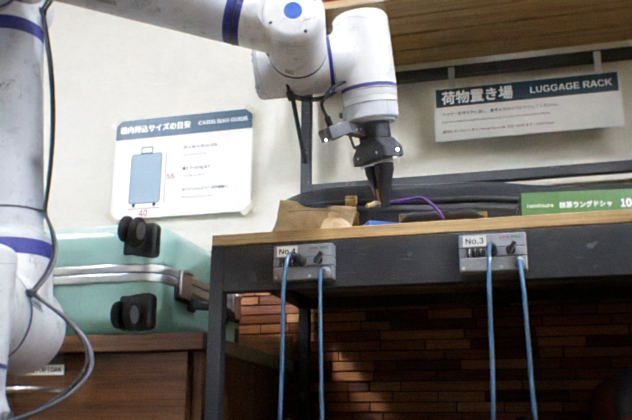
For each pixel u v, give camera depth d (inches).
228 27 50.47
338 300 74.48
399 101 80.39
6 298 45.76
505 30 73.25
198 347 54.94
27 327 49.06
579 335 70.04
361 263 52.29
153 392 55.63
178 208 83.10
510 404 69.94
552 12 70.11
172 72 88.37
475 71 76.81
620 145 73.52
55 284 60.38
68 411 56.94
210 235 82.02
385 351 74.06
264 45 50.77
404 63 79.82
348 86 55.60
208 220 82.53
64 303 59.91
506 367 70.78
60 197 87.97
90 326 59.17
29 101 55.43
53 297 55.52
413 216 58.08
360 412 73.26
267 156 82.66
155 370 56.01
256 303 78.51
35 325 50.14
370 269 52.03
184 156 84.52
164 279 59.43
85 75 91.35
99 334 59.50
